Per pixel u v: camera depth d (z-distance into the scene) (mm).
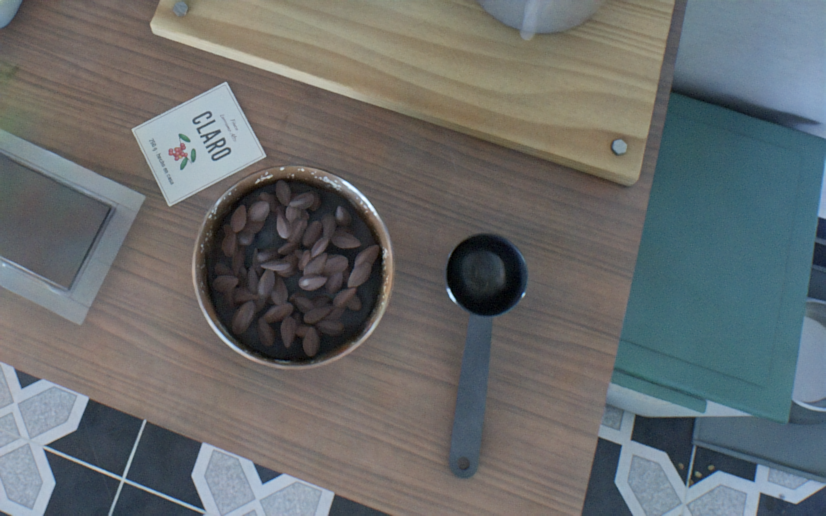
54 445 1531
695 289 1186
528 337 717
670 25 812
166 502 1491
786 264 1195
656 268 1198
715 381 1144
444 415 697
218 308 696
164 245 755
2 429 1544
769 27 1122
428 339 719
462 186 764
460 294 724
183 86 807
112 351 725
